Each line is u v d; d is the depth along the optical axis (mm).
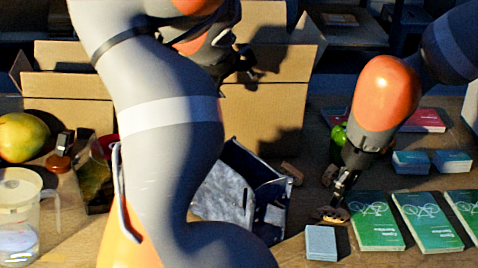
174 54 927
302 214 1637
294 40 1875
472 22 1227
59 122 1839
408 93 1364
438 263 1508
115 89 924
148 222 855
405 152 1824
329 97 2138
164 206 862
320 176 1774
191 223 913
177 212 866
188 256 848
